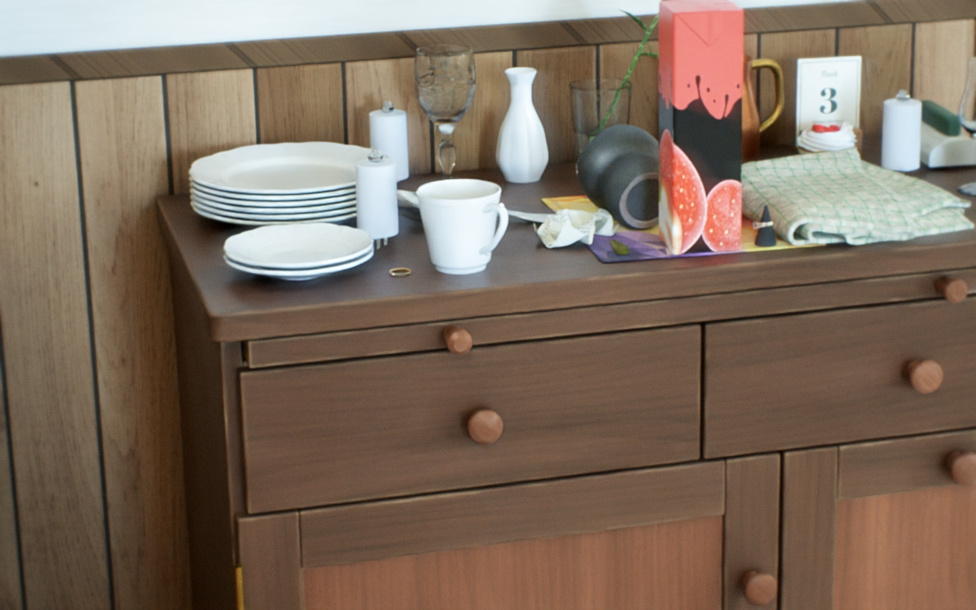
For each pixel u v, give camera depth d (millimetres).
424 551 2010
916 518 2152
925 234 2076
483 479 2005
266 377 1920
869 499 2131
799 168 2191
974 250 2058
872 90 2486
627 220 2090
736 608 2117
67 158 2261
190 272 2008
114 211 2290
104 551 2395
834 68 2390
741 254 2024
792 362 2057
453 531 2012
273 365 1912
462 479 1999
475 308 1938
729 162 2002
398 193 2168
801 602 2136
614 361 2006
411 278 1969
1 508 2349
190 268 2018
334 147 2265
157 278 2323
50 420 2336
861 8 2451
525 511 2026
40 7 2215
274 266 1921
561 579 2064
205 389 2079
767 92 2451
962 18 2489
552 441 2013
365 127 2337
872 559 2152
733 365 2041
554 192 2269
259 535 1961
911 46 2485
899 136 2263
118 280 2312
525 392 1991
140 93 2262
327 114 2321
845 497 2115
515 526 2027
